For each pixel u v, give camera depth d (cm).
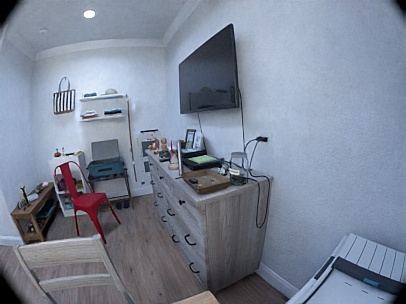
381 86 32.7
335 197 56.5
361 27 30.8
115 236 151.2
